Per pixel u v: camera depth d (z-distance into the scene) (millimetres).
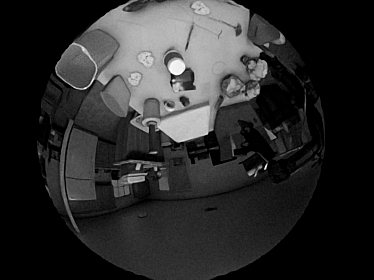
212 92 392
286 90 1006
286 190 729
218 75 296
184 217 1577
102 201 1315
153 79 278
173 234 956
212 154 2926
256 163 191
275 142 2304
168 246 627
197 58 223
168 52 179
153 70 242
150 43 150
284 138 2129
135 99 345
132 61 187
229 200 1862
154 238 816
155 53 186
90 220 649
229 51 187
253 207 1049
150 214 1821
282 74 108
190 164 3294
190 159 3072
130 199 2502
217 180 2768
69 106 594
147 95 344
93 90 680
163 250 525
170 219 1540
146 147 1525
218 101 440
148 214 1815
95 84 627
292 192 499
